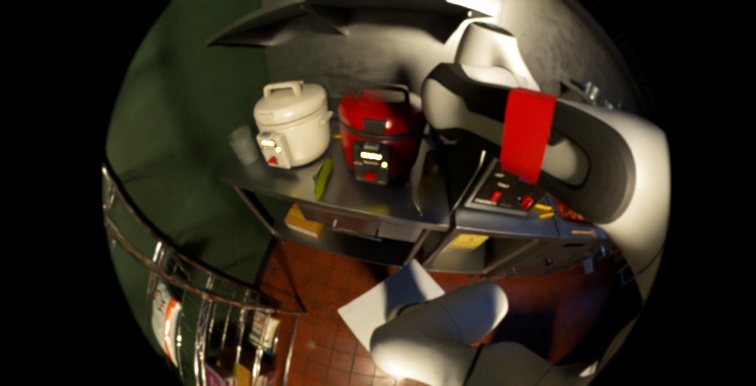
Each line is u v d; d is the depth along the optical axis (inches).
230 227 29.13
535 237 21.11
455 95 5.83
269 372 17.05
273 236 47.42
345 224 25.73
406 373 5.74
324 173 23.54
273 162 21.11
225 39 13.19
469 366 4.30
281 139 19.67
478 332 7.25
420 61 27.12
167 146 11.25
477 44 6.67
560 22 10.24
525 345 28.90
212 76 16.30
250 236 36.48
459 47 7.98
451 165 26.22
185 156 15.69
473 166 17.85
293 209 43.76
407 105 18.70
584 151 1.98
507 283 45.16
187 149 15.87
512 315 37.51
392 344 7.00
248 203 32.00
